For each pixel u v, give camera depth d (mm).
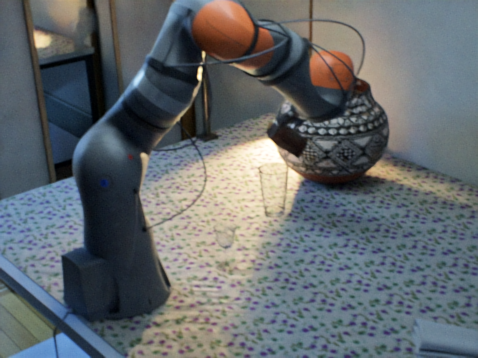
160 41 1742
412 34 2602
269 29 1696
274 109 3332
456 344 1669
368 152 2414
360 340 1796
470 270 2051
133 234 1857
